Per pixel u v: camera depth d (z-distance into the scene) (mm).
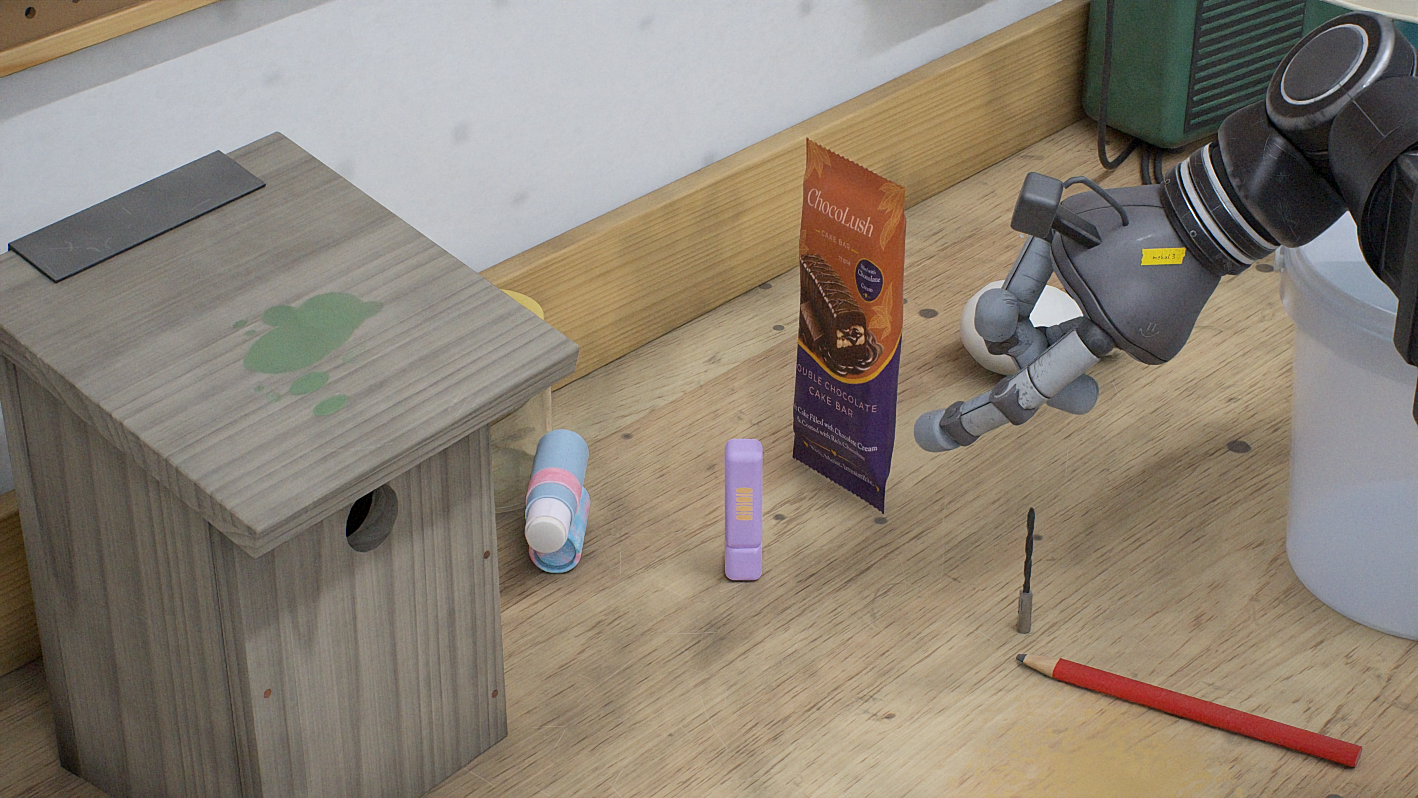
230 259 1169
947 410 1301
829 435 1462
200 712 1169
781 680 1331
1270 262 1711
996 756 1277
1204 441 1524
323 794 1195
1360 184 1142
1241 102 1839
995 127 1821
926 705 1312
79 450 1145
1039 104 1851
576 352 1170
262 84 1365
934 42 1785
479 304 1179
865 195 1385
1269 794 1252
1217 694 1319
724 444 1524
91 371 1096
